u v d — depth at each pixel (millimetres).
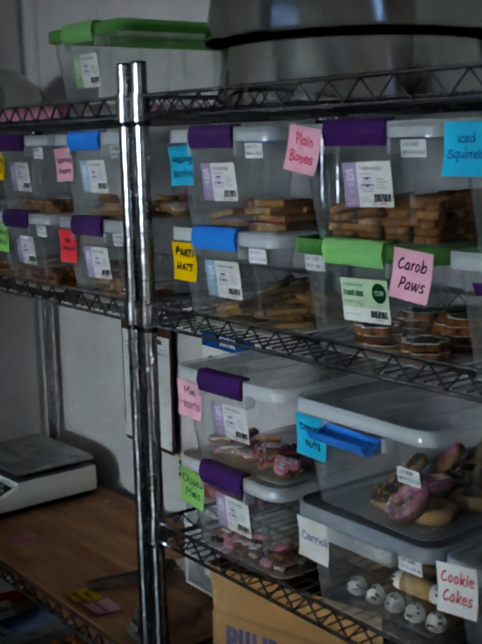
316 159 1356
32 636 2810
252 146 1475
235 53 1481
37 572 2266
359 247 1307
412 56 1387
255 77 1443
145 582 1826
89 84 1831
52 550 2387
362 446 1337
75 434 3005
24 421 3115
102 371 2831
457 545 1308
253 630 1716
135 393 1768
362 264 1309
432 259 1220
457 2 1385
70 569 2278
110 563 2305
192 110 1541
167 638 1814
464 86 1431
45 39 2855
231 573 1713
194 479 1705
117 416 2796
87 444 2953
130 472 2777
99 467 2913
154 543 1772
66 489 2698
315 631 1633
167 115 1589
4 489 2618
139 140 1660
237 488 1582
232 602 1731
